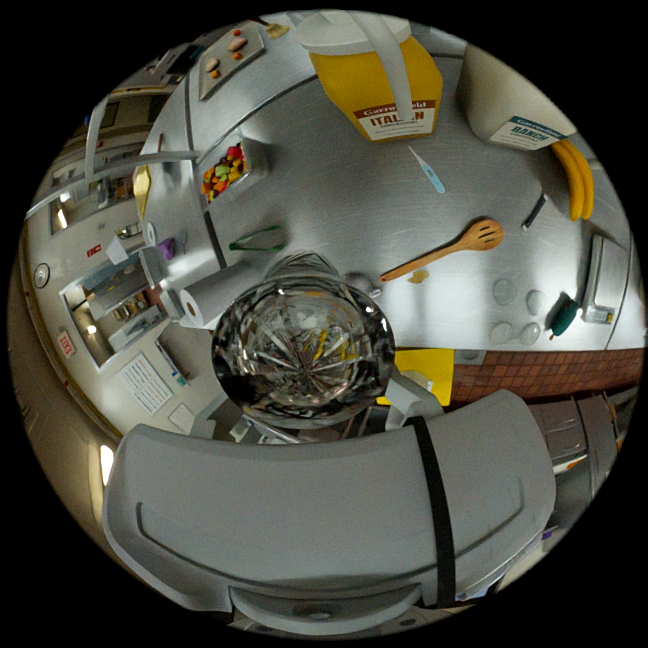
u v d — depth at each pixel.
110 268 1.404
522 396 1.116
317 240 0.409
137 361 1.676
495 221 0.201
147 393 1.760
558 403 0.714
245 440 2.182
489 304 0.302
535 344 0.266
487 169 0.159
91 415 0.730
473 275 0.293
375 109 0.109
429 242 0.305
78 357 0.775
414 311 0.403
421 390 0.073
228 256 0.566
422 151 0.202
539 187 0.105
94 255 0.915
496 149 0.119
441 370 0.556
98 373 1.062
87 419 0.655
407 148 0.211
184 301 0.414
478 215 0.225
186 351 2.466
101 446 0.608
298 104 0.200
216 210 0.471
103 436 0.801
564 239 0.117
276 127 0.255
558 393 0.800
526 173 0.108
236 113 0.232
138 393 1.620
